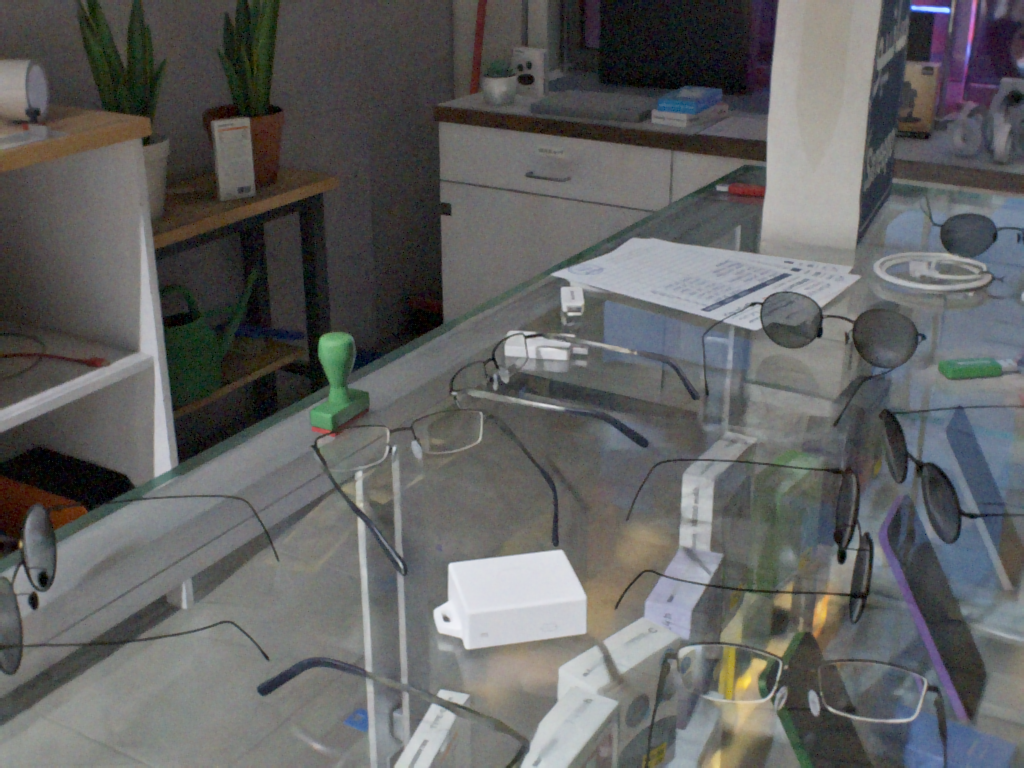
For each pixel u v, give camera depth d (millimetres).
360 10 3258
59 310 2303
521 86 3201
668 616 950
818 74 1185
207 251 2960
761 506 1120
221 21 2857
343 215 3362
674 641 908
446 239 3217
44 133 1917
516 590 633
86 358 2197
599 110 2919
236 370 2887
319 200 2881
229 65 2753
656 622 956
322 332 2983
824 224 1230
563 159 2971
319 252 2917
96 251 2199
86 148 1964
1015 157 2576
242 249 3017
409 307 3705
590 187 2959
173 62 2761
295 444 857
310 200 2860
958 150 2587
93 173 2139
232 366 2909
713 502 1018
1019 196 2481
